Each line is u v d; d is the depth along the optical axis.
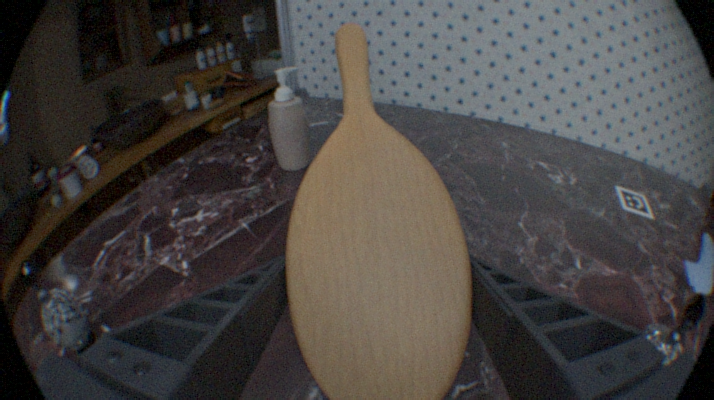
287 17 0.757
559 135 0.625
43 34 0.551
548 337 0.059
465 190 0.453
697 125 0.354
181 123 1.301
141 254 0.360
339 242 0.118
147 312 0.281
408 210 0.121
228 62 1.725
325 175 0.135
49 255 0.871
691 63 0.276
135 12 1.125
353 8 0.679
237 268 0.343
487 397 0.205
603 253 0.319
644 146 0.504
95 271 0.326
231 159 0.578
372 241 0.116
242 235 0.391
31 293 0.258
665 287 0.244
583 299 0.269
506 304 0.076
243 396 0.215
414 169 0.131
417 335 0.096
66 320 0.180
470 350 0.246
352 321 0.101
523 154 0.545
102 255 0.355
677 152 0.441
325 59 0.803
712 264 0.216
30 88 0.631
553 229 0.368
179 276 0.330
